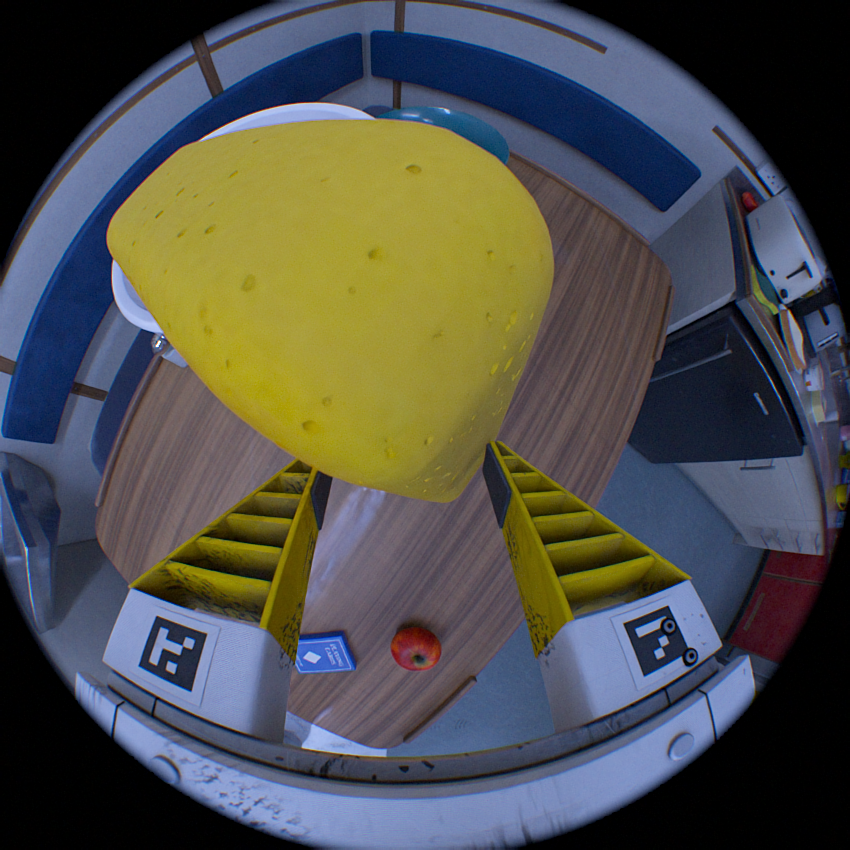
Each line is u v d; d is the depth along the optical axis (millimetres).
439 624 407
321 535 415
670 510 1191
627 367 465
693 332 510
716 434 683
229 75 363
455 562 419
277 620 51
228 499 413
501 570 420
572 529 78
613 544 68
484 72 560
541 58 431
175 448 416
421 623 406
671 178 546
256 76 416
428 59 572
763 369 385
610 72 347
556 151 794
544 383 454
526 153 878
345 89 758
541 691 1064
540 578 63
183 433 420
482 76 581
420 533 422
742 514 909
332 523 418
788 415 377
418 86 756
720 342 453
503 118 768
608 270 487
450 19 373
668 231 754
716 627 1115
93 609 550
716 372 524
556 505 86
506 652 1090
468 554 421
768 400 418
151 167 407
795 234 171
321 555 412
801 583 587
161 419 420
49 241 254
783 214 189
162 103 277
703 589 1148
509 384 63
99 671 345
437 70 615
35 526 307
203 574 54
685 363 593
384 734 372
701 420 699
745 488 774
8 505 232
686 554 1169
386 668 393
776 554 1008
